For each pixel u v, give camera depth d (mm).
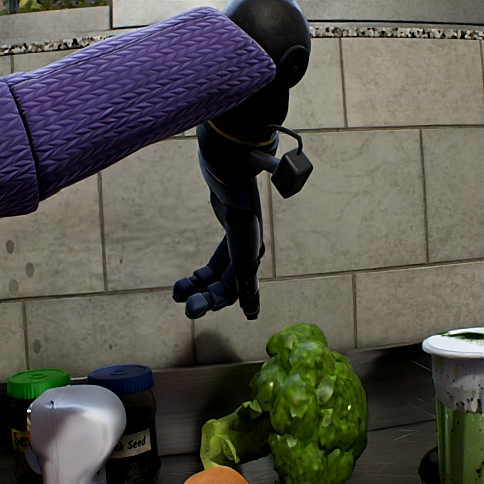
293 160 431
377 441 737
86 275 744
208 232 761
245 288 550
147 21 797
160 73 395
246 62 427
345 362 607
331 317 782
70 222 740
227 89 427
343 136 778
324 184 777
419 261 795
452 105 796
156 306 755
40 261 737
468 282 804
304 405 551
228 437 638
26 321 737
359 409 578
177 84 401
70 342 744
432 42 791
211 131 490
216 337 765
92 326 747
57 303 741
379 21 836
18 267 734
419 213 793
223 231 763
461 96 797
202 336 763
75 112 368
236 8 446
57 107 363
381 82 783
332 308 782
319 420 558
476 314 807
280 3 443
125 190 748
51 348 741
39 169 361
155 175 752
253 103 465
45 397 562
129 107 386
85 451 535
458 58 796
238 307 767
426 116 792
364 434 588
